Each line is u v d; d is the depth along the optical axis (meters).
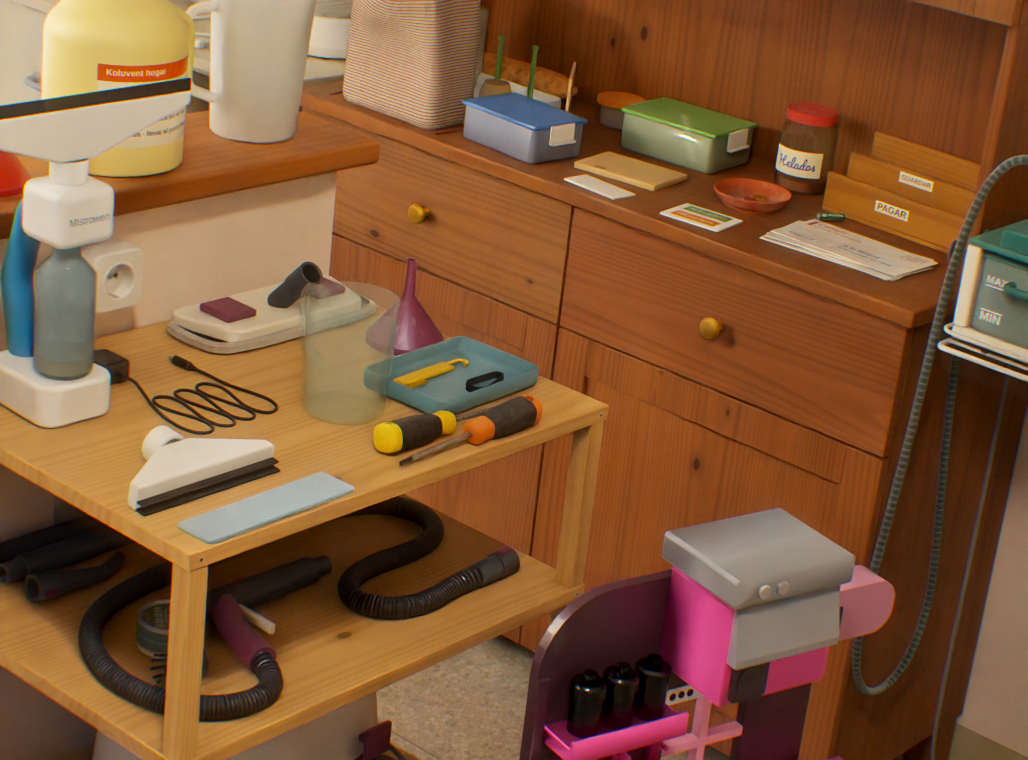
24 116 2.013
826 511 3.081
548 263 3.321
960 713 3.491
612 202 3.201
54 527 2.365
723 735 2.190
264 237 2.535
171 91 2.141
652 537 3.310
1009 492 3.354
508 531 3.502
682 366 3.189
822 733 3.161
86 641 2.158
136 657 2.182
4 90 4.134
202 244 2.462
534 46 3.606
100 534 2.365
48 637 2.199
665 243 3.161
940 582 3.265
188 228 2.437
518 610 2.365
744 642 2.001
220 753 2.048
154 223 2.395
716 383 3.153
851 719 3.181
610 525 3.362
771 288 3.052
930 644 3.311
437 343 2.416
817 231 3.158
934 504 3.159
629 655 2.067
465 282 3.447
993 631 3.427
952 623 3.349
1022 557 3.363
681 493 3.253
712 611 2.012
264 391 2.290
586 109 3.686
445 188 3.432
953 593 3.315
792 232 3.140
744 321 3.096
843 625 2.173
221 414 2.218
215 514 1.997
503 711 3.523
